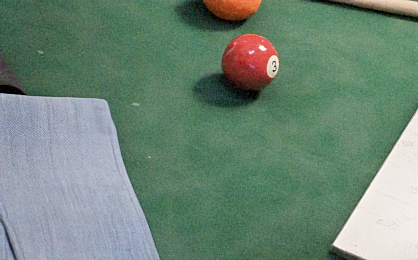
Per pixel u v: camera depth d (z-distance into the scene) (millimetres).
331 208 1080
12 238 956
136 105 1144
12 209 985
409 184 1116
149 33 1248
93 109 1082
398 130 1198
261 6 1336
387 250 1035
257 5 1285
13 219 975
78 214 994
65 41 1206
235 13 1273
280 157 1125
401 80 1272
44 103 1067
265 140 1141
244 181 1086
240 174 1093
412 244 1048
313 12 1348
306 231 1048
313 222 1060
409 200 1097
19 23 1215
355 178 1122
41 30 1213
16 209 986
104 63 1189
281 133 1155
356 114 1205
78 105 1080
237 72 1165
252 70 1162
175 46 1238
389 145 1174
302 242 1036
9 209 984
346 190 1105
